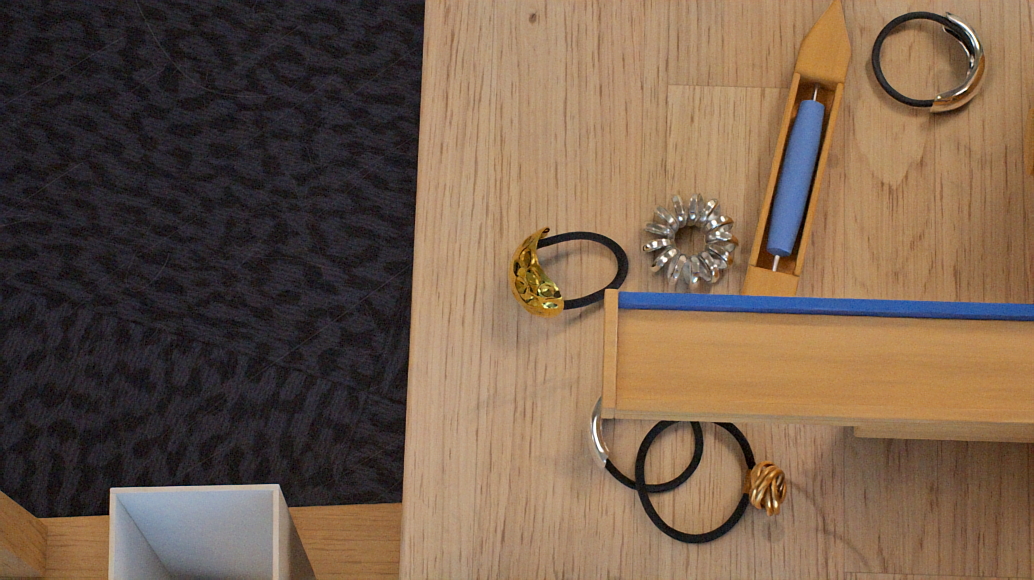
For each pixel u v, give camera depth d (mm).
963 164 1402
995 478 1357
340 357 2151
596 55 1419
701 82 1415
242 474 2125
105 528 1655
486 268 1387
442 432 1363
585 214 1395
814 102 1392
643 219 1394
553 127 1408
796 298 1257
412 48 2223
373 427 2135
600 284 1385
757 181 1400
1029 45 1420
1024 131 1407
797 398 1251
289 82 2215
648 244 1375
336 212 2184
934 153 1404
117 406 2140
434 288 1384
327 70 2218
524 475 1357
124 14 2232
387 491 2121
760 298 1257
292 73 2217
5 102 2210
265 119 2206
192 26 2229
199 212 2184
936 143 1406
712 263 1370
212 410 2139
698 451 1357
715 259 1386
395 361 2150
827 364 1255
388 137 2202
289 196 2188
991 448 1361
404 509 1354
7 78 2216
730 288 1384
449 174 1401
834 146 1405
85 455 2129
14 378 2147
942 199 1397
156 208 2185
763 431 1363
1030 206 1396
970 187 1399
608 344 1247
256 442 2132
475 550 1347
